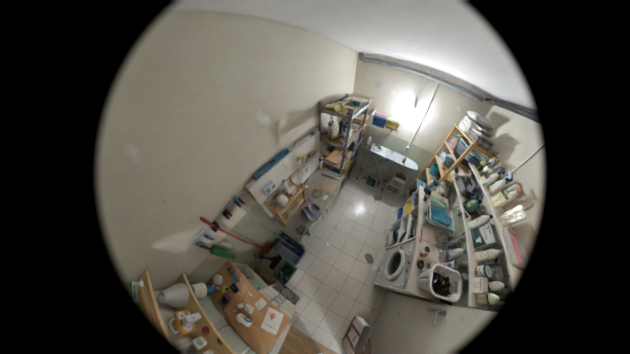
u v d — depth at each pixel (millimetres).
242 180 793
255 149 796
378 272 1434
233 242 887
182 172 395
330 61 993
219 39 268
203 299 509
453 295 438
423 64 942
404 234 1504
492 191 523
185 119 332
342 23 451
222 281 711
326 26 514
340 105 1215
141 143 199
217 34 248
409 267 886
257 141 781
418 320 498
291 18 388
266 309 620
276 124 866
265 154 904
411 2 154
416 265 817
